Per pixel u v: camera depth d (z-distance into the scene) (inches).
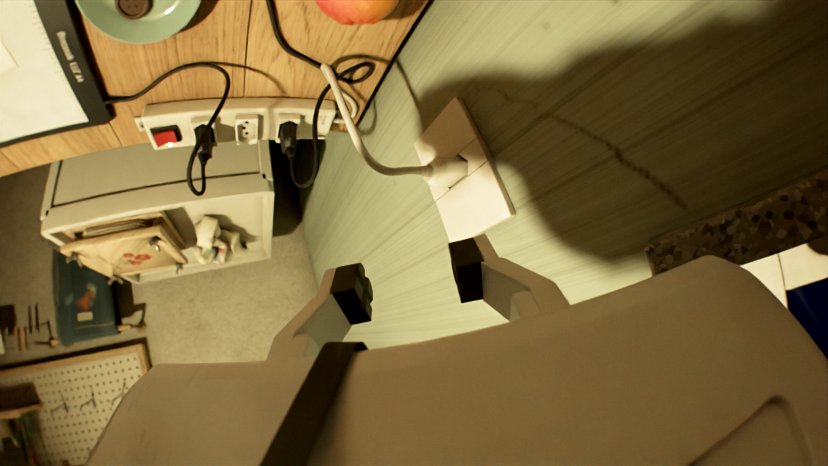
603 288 5.46
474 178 8.05
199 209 13.75
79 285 14.21
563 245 6.27
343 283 3.42
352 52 8.95
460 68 7.81
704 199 3.17
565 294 6.41
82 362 13.62
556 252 6.48
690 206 3.45
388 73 11.41
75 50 2.71
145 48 4.58
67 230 7.31
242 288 27.21
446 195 9.29
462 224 8.89
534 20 5.14
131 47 4.20
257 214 17.74
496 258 3.08
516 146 6.88
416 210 11.59
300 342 2.64
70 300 13.11
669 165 3.67
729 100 2.22
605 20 3.70
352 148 16.25
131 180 9.69
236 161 13.53
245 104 8.83
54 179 6.52
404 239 12.83
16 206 10.80
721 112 2.44
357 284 3.44
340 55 8.91
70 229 7.44
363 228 16.71
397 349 2.01
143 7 3.28
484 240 3.44
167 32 4.33
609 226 5.13
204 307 24.21
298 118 10.25
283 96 9.94
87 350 14.80
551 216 6.43
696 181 3.25
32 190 12.61
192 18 4.71
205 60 6.41
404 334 14.56
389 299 15.34
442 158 7.80
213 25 5.35
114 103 5.45
